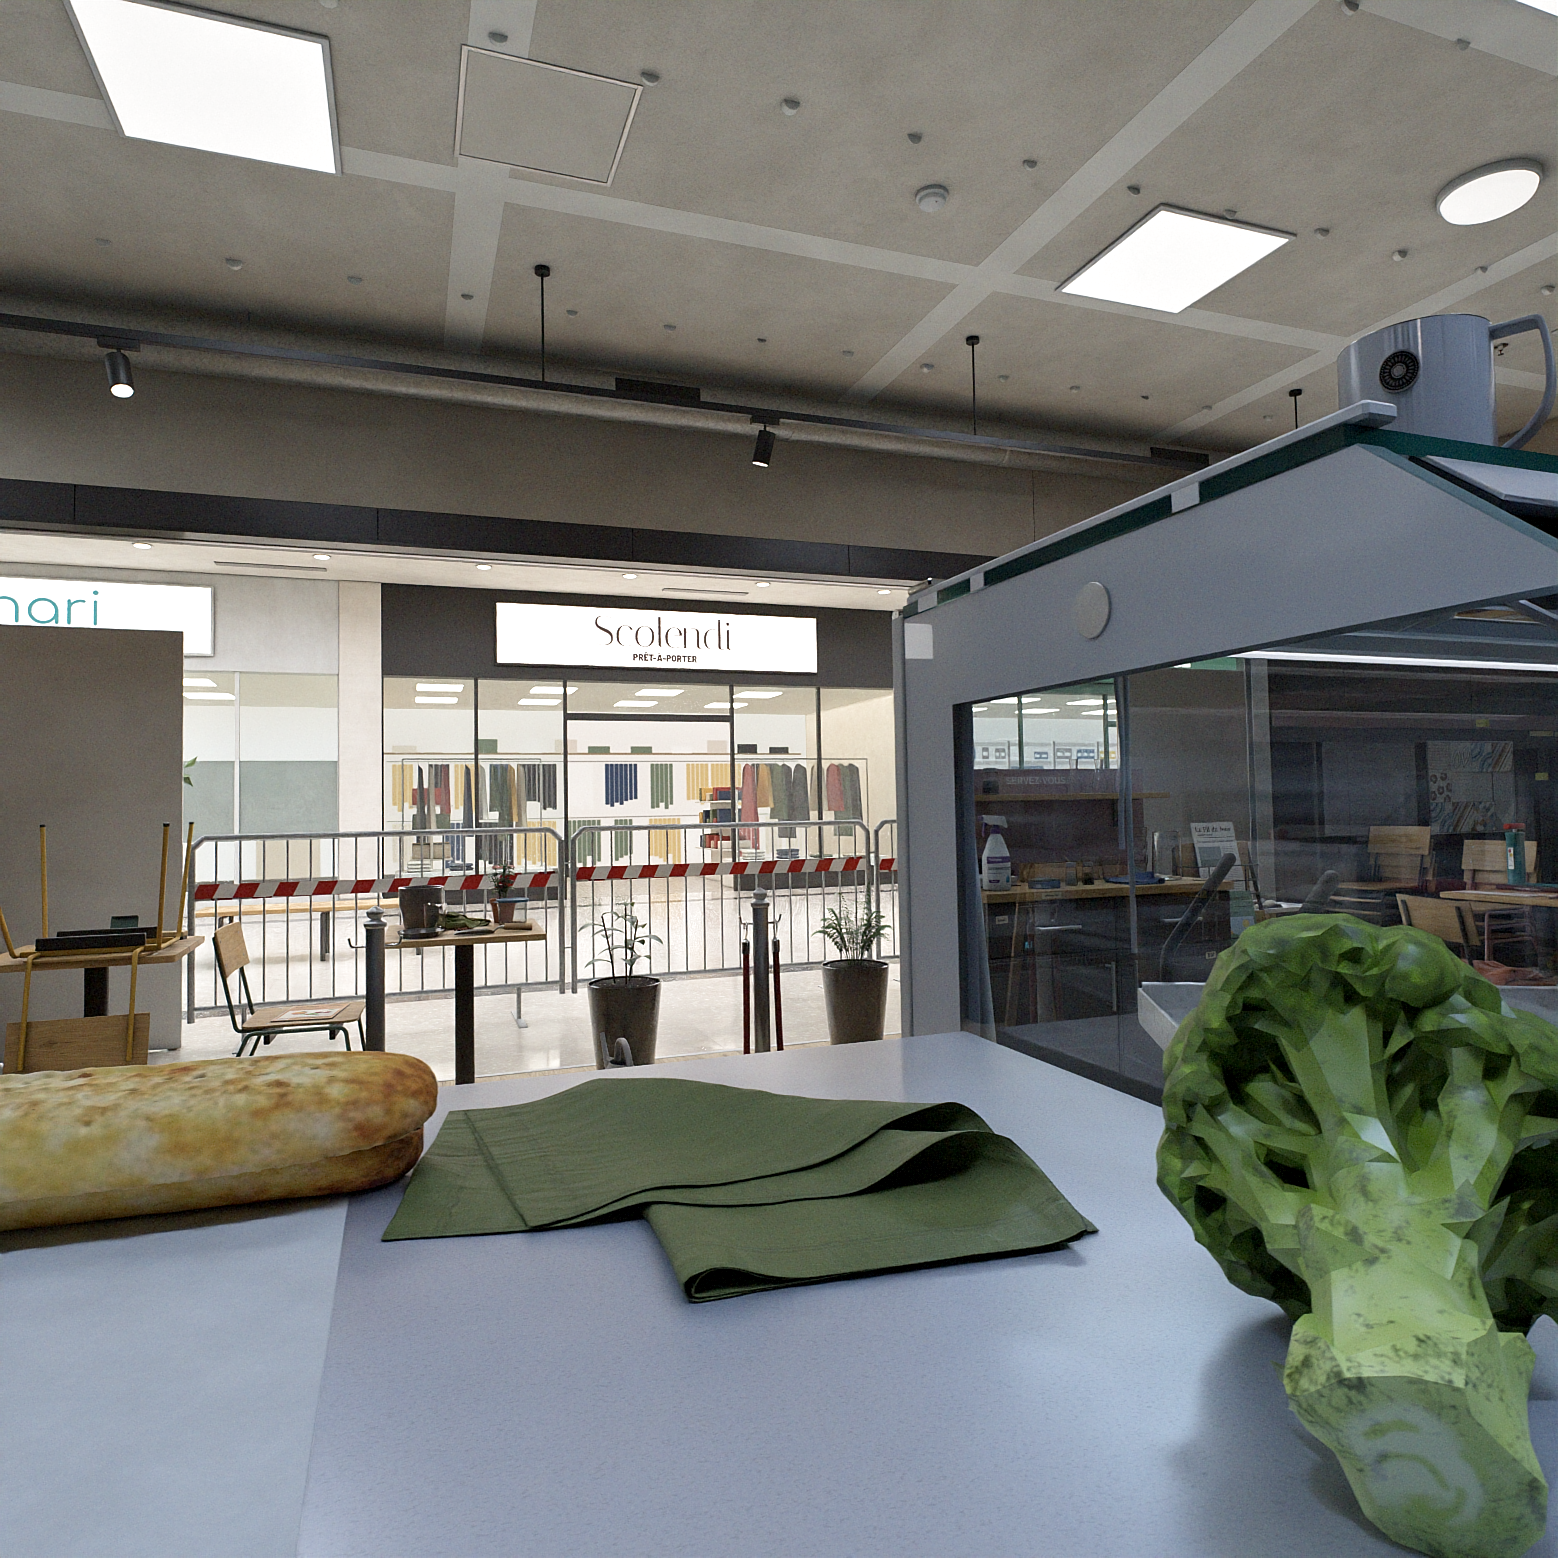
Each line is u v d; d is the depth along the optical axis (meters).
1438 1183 0.283
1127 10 2.684
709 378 4.939
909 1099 0.632
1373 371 0.639
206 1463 0.288
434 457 4.704
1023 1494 0.270
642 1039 4.540
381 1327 0.363
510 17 2.670
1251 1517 0.259
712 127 3.117
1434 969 0.306
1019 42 2.791
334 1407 0.315
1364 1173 0.292
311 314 4.237
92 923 5.182
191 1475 0.283
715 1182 0.476
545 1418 0.307
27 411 4.161
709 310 4.264
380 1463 0.287
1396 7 2.690
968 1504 0.266
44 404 4.182
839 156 3.267
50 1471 0.286
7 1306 0.383
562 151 3.214
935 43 2.789
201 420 4.379
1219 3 2.666
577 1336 0.355
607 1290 0.388
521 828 5.950
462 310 4.224
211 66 2.804
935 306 4.264
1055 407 5.380
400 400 4.663
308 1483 0.279
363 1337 0.357
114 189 3.371
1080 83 2.954
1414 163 3.356
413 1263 0.414
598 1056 4.560
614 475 4.993
